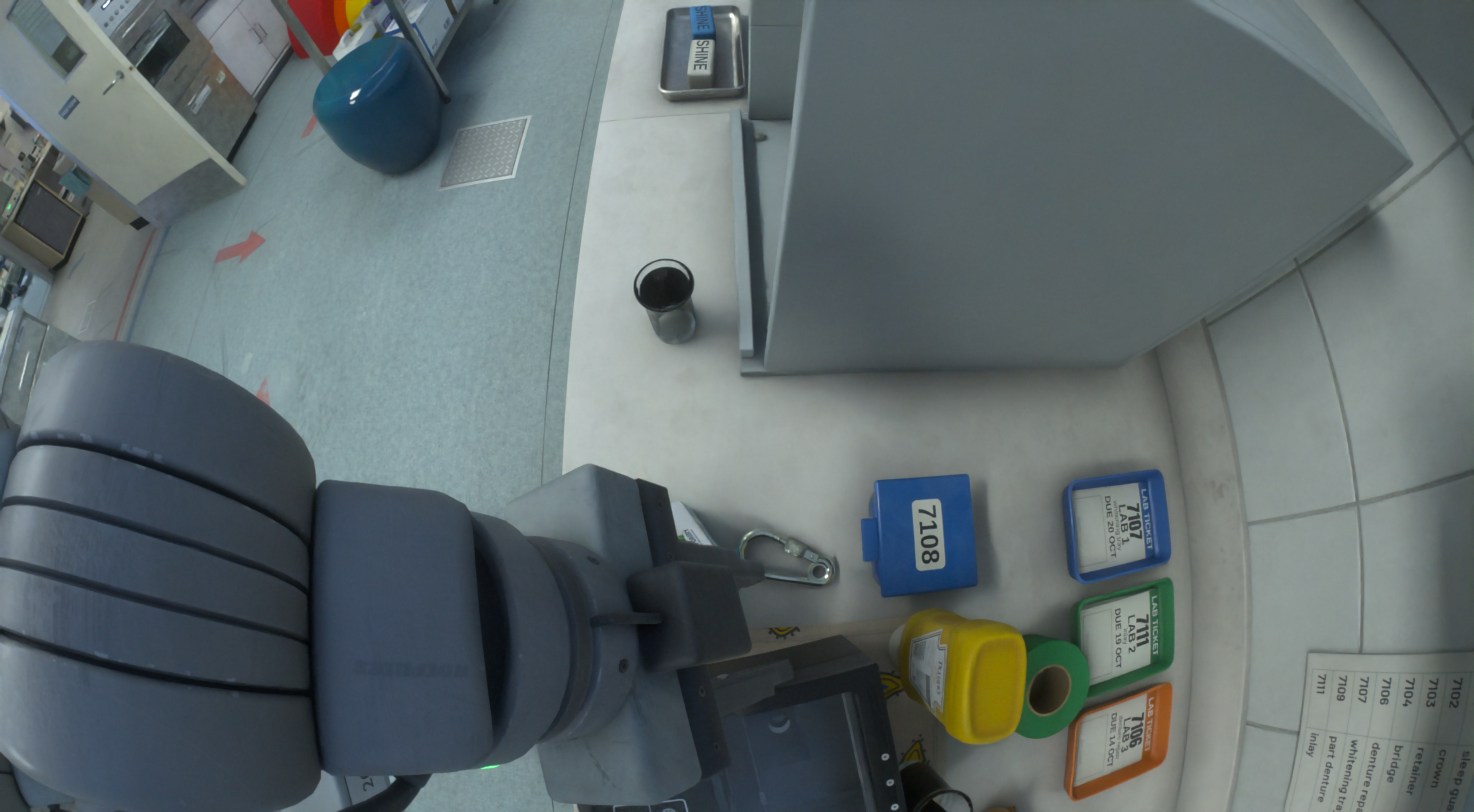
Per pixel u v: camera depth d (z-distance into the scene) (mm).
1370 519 164
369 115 1273
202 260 1623
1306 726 171
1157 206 185
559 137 1664
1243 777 219
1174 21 92
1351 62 120
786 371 417
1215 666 297
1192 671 326
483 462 1318
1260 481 291
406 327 1449
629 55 559
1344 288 191
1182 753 301
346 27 2004
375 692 71
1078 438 404
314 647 68
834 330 339
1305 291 233
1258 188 152
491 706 91
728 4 594
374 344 1435
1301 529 236
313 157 1749
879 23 120
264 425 64
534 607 101
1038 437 406
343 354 1429
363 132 1315
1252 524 297
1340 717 139
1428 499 109
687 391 424
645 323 443
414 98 1375
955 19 115
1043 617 359
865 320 324
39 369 740
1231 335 328
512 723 88
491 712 91
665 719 132
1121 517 375
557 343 1417
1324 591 199
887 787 234
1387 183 103
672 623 137
